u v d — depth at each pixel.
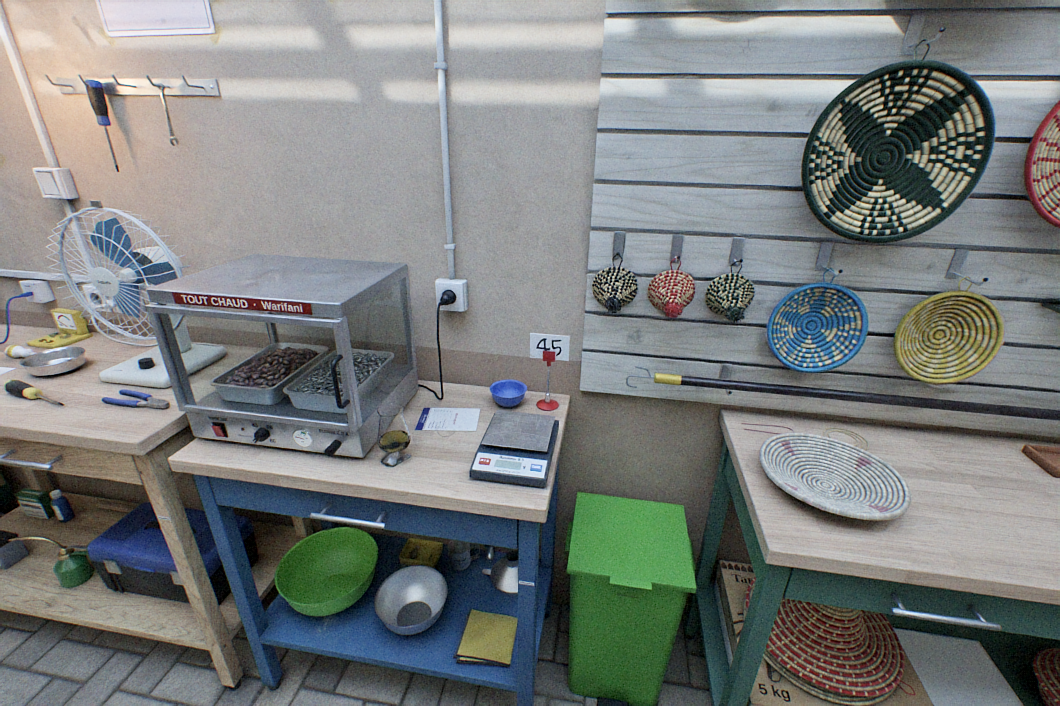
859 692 1.077
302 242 1.324
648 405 1.350
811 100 0.986
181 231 1.373
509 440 1.067
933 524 0.930
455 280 1.271
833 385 1.219
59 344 1.452
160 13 1.143
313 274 1.094
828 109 0.932
